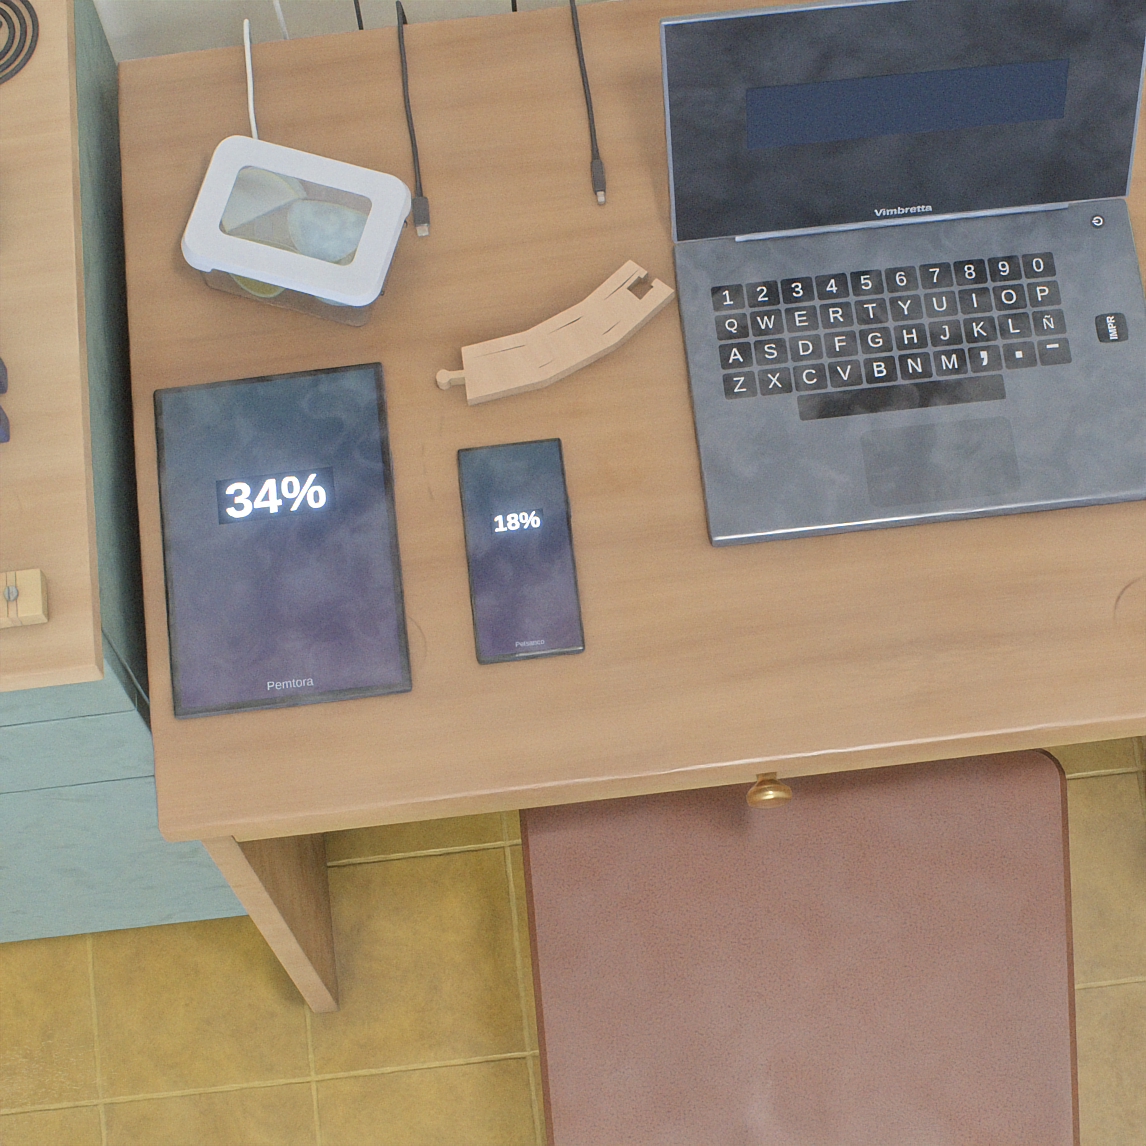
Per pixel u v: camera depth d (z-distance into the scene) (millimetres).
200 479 2015
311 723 1974
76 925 2581
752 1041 2207
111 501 2004
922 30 1893
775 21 1870
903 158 2001
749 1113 2192
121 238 2173
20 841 2303
